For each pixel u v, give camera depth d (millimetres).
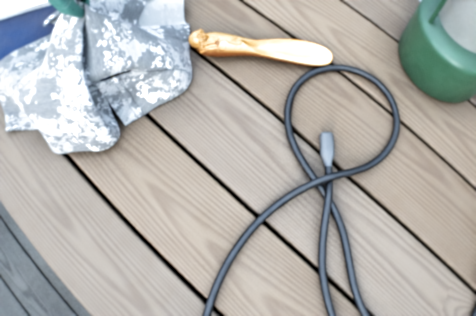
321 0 464
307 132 404
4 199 377
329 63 436
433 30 357
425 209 376
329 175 367
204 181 386
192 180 386
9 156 394
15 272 1183
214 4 460
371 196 387
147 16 429
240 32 445
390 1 467
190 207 377
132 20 411
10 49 441
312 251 363
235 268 358
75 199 379
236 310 345
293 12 456
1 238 1221
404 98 418
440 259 366
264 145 399
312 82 423
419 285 350
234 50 416
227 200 380
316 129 405
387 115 411
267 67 429
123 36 345
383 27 452
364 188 386
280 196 381
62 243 364
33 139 400
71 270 355
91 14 330
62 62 330
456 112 414
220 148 397
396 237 367
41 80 334
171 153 395
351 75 427
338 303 347
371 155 396
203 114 410
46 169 389
